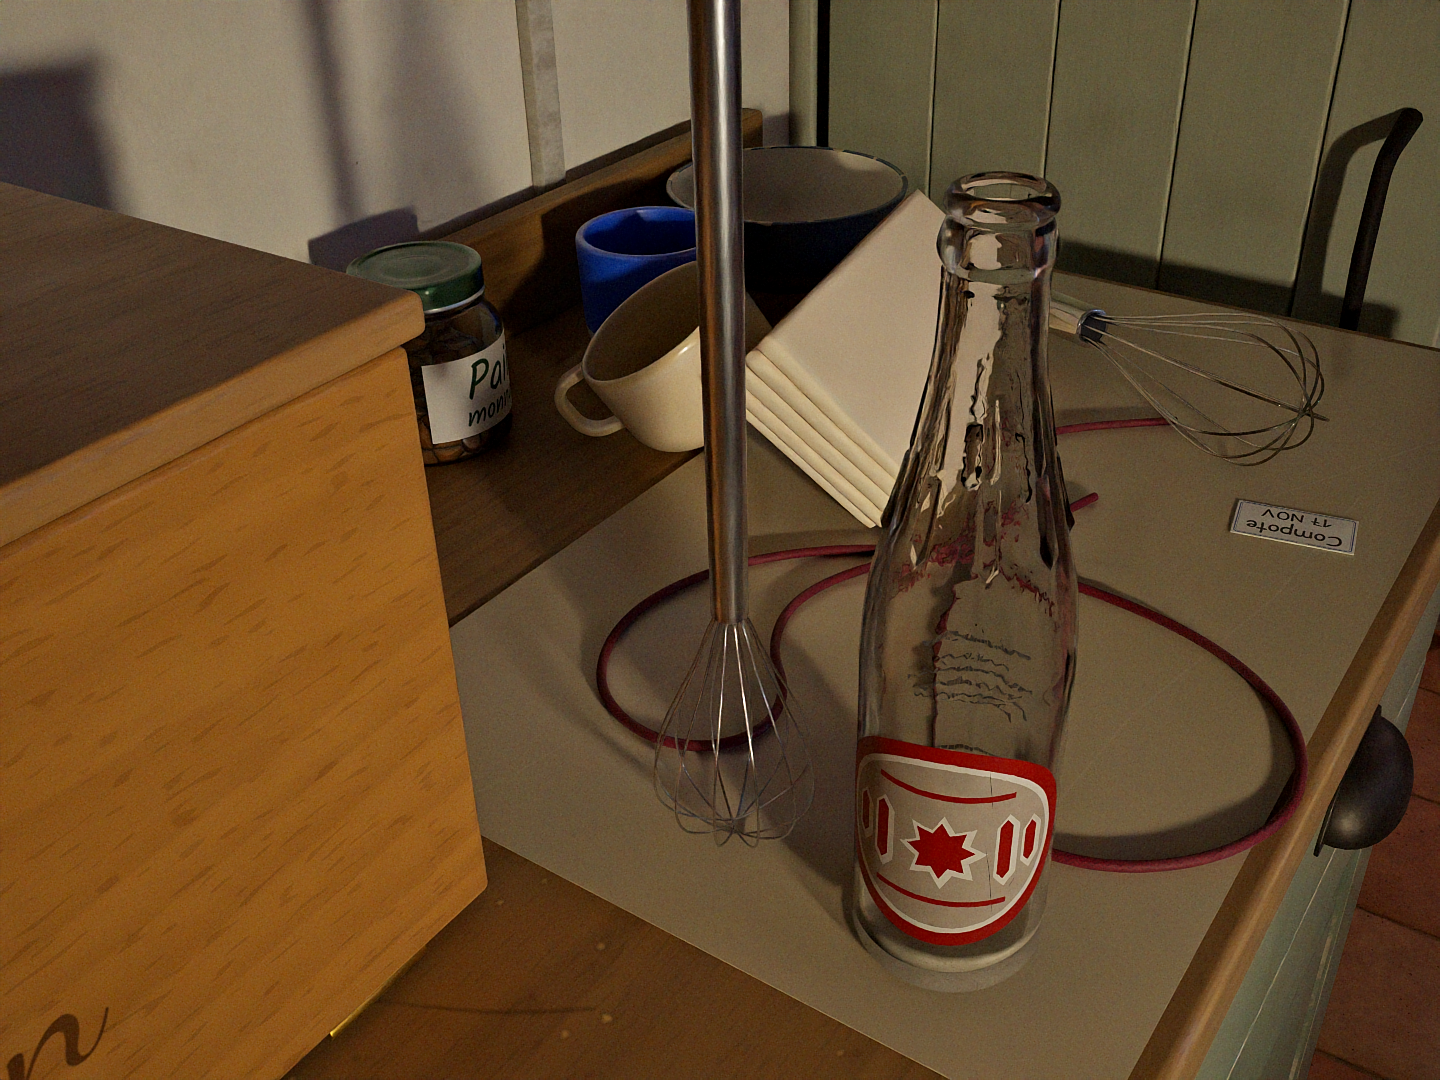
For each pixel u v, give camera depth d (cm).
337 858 40.3
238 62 69.0
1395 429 73.1
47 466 29.1
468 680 57.4
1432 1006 151.0
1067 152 102.9
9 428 30.5
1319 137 91.9
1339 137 91.1
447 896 45.2
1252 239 97.4
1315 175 93.3
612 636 58.9
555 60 85.5
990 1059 41.6
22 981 32.4
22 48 60.3
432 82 79.5
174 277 37.5
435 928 45.1
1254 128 94.1
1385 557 63.2
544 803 51.2
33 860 31.7
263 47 69.9
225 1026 38.3
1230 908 46.4
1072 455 71.6
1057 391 77.7
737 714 55.1
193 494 32.6
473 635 59.9
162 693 33.4
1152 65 96.4
